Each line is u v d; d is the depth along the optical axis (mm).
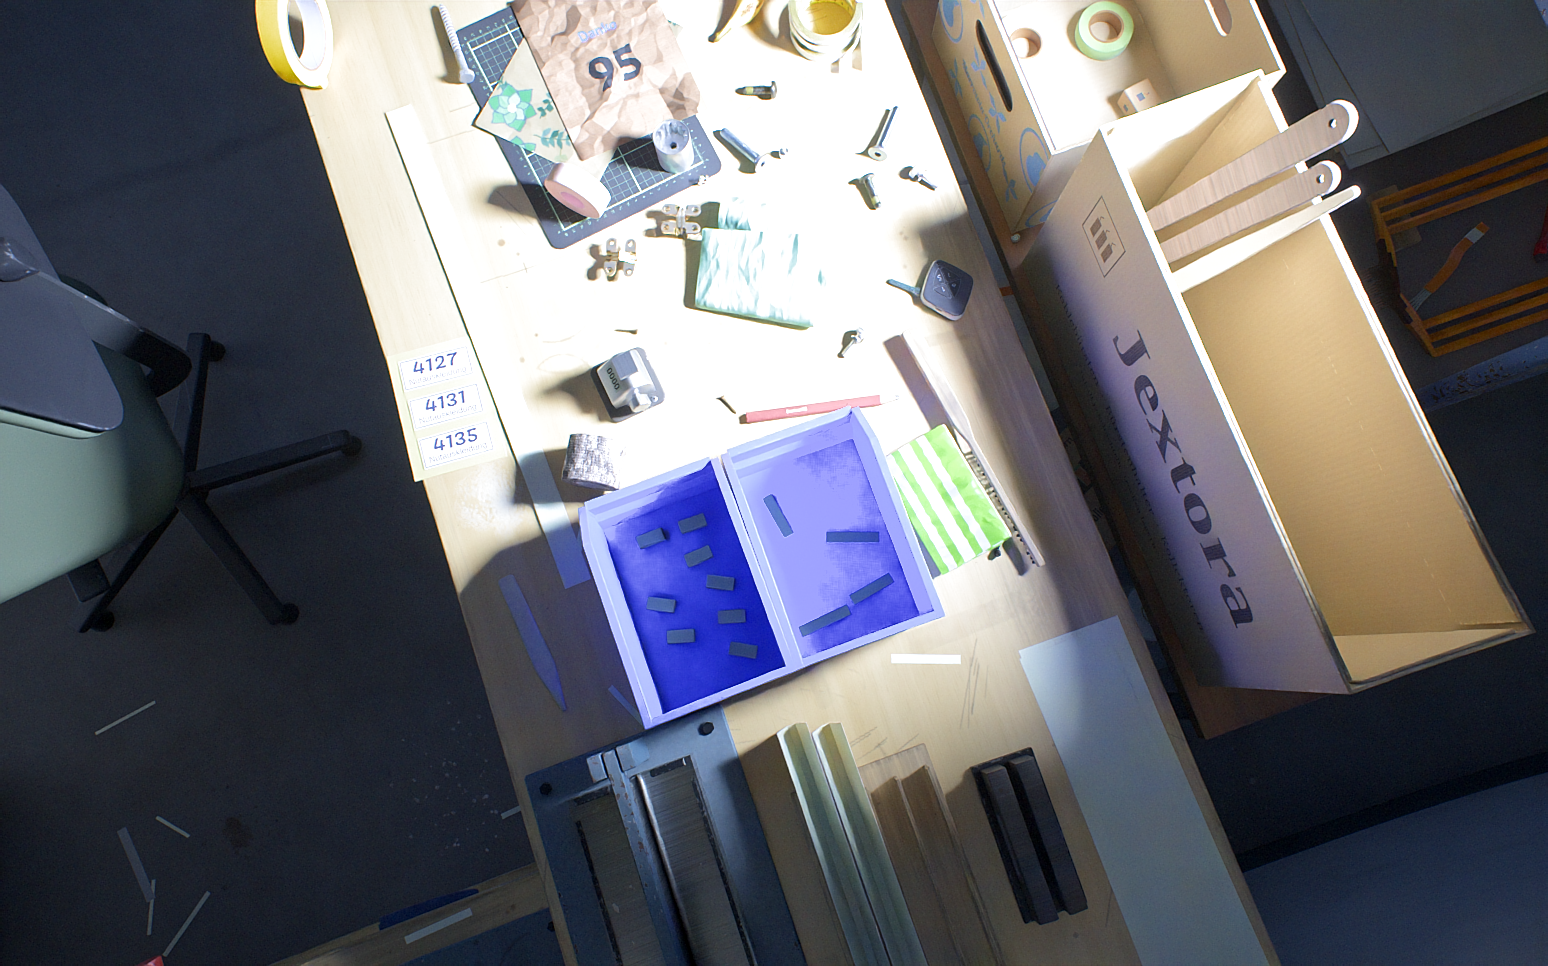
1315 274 979
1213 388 920
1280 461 1160
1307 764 1887
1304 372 1057
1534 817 1617
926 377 1112
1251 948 1036
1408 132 1690
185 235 2073
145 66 2131
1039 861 1042
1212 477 979
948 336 1143
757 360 1140
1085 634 1087
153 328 2042
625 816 963
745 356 1141
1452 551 929
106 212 2081
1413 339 1716
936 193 1170
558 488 1119
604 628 1093
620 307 1152
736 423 1129
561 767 1061
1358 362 962
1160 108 964
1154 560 1192
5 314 1176
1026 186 1189
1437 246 1741
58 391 1179
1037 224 1290
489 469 1123
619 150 1179
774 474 1111
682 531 1091
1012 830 1012
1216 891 1044
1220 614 1069
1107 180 981
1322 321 993
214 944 1856
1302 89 1790
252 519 1978
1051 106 1311
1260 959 1034
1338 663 879
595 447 1063
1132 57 1321
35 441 1471
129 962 1854
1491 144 1769
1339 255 939
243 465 1903
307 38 1183
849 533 1096
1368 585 1079
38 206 2083
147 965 1113
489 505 1116
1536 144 1726
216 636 1943
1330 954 1370
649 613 1087
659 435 1127
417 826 1884
